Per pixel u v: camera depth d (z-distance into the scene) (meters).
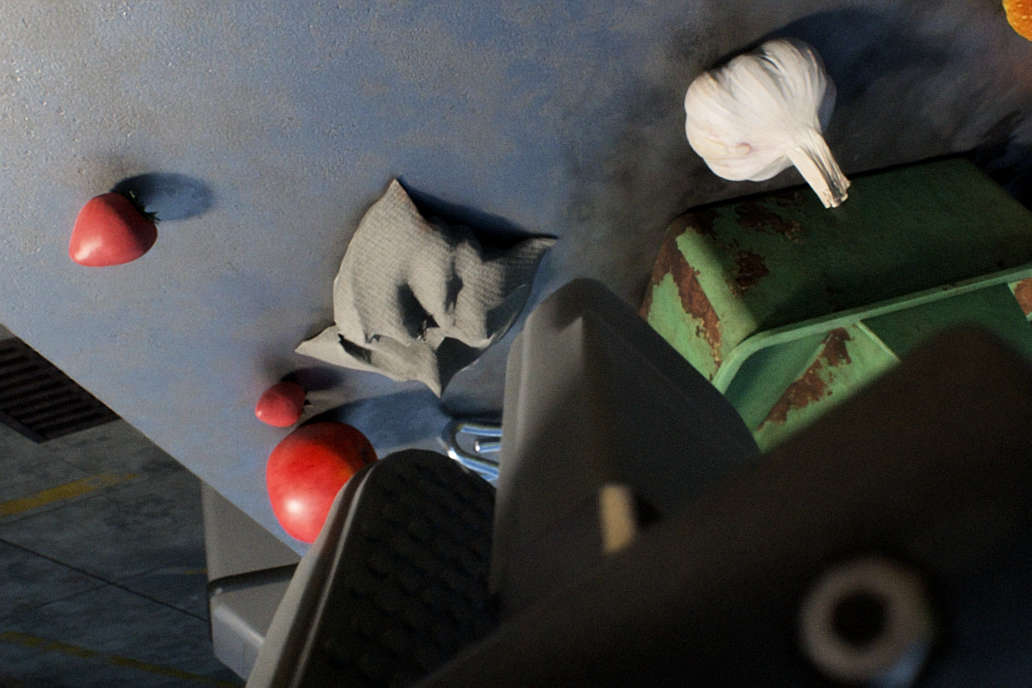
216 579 1.264
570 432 0.053
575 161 0.298
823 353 0.548
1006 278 0.322
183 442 0.384
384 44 0.227
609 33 0.250
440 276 0.298
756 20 0.266
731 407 0.093
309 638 0.069
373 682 0.070
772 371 0.556
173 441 0.380
